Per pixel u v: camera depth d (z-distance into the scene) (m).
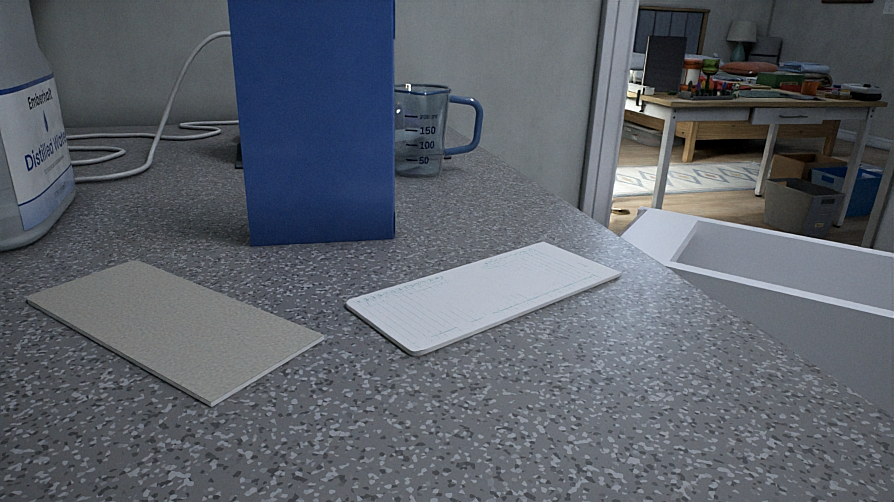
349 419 0.258
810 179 3.773
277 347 0.306
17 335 0.314
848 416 0.267
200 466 0.228
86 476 0.220
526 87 1.059
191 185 0.595
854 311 0.796
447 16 0.977
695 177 4.400
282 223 0.443
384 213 0.457
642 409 0.270
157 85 0.901
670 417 0.265
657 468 0.234
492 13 0.995
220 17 0.889
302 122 0.418
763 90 3.401
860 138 3.199
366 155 0.437
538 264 0.419
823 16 6.289
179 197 0.556
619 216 3.472
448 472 0.229
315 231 0.451
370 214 0.455
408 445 0.243
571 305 0.367
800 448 0.246
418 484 0.223
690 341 0.329
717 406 0.273
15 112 0.408
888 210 1.575
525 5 1.004
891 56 5.601
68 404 0.260
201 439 0.242
